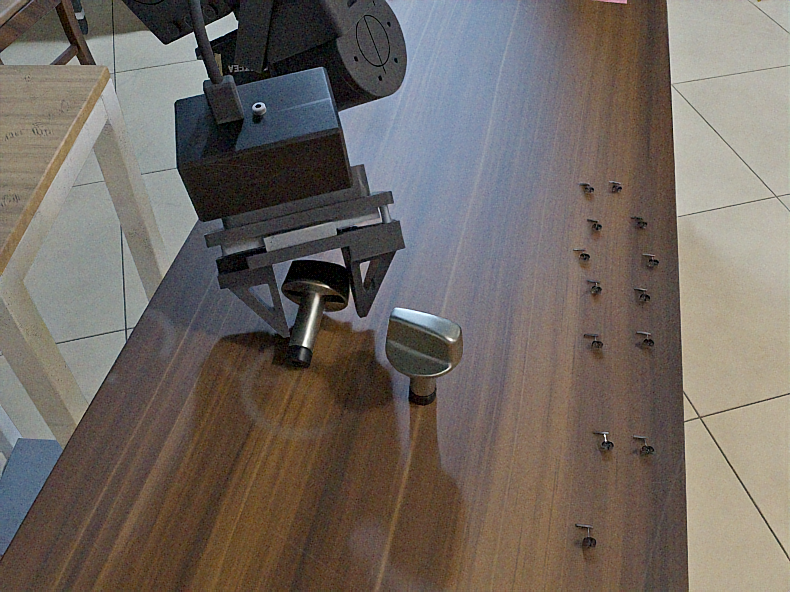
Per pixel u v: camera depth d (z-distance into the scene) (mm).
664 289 502
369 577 374
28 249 691
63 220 2113
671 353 466
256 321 487
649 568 375
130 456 421
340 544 386
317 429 432
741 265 1969
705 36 2756
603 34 725
